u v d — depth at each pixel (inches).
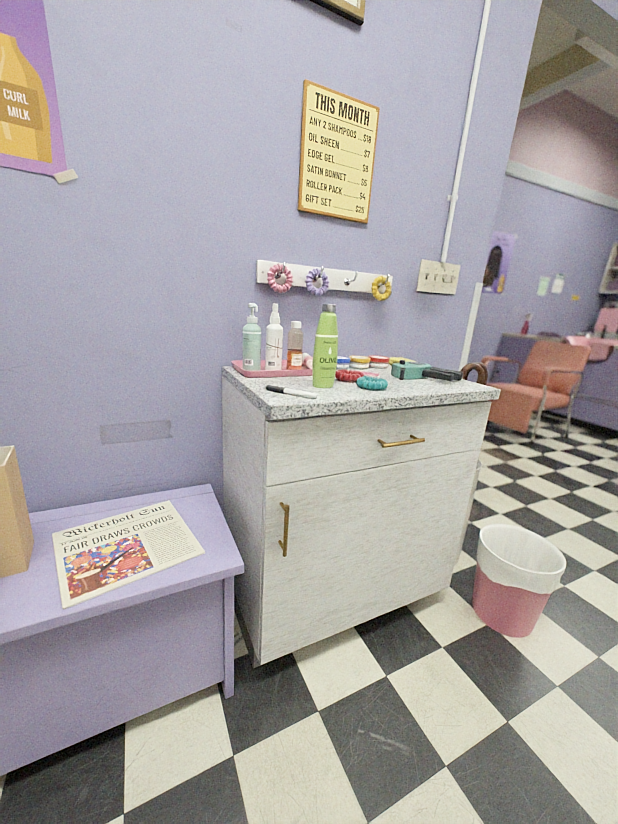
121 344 38.83
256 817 30.39
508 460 107.88
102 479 42.23
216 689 39.76
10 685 28.20
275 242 42.84
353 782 32.96
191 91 35.00
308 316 47.68
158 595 30.32
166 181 36.24
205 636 35.46
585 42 60.38
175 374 42.29
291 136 40.14
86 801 30.73
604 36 58.96
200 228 38.85
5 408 36.01
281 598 37.28
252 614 40.23
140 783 31.98
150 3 31.93
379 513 40.14
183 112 35.20
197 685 36.95
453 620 50.67
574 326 196.21
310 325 48.21
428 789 32.89
